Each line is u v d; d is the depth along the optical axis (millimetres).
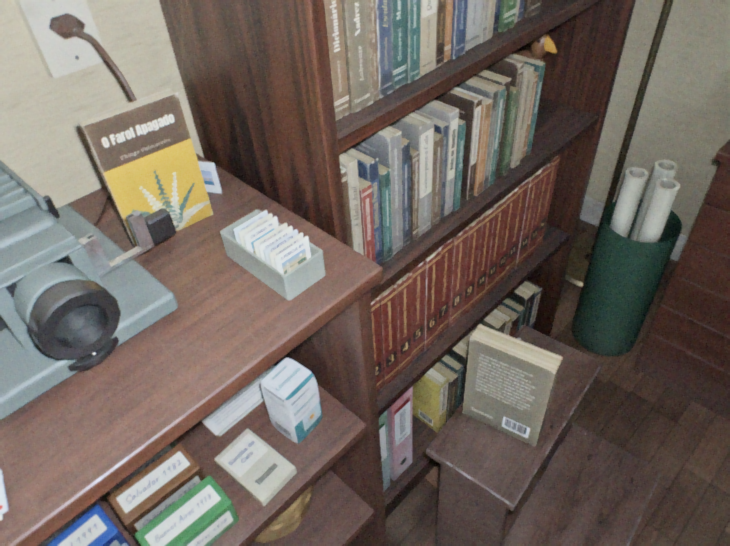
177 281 723
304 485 880
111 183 701
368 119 766
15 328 580
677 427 1717
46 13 734
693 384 1703
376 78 783
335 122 712
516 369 1030
